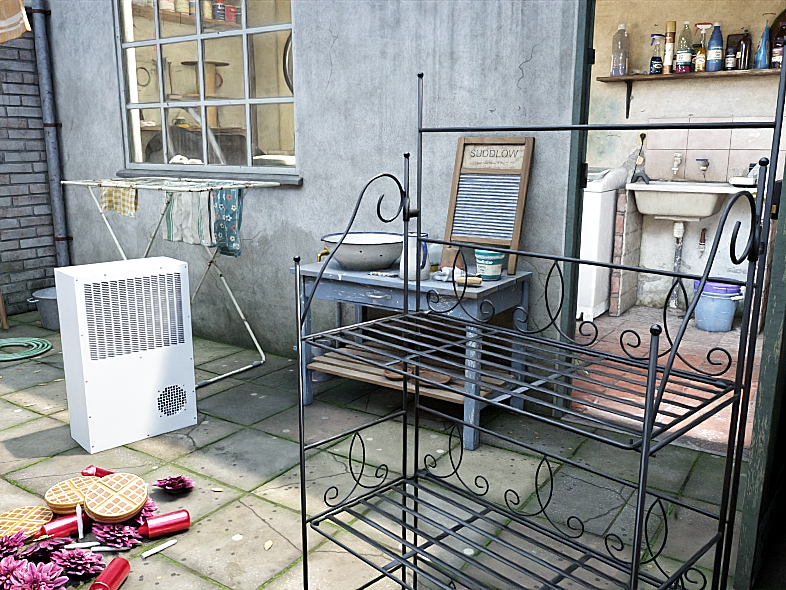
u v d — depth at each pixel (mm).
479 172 2930
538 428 2872
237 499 2301
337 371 2984
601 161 5014
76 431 2721
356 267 2916
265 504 2266
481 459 2590
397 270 2938
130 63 4290
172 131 4904
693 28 4533
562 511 2226
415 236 2686
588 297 4495
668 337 1011
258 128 6388
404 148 3180
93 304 2542
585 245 4445
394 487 1370
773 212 1629
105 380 2618
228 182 3459
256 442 2732
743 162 4500
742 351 902
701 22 4502
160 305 2717
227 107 6053
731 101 4487
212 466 2530
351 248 2843
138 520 2087
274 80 6482
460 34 2929
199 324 4199
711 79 4528
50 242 4875
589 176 4470
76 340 2559
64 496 2123
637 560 770
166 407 2903
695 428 2873
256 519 2175
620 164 4944
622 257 4626
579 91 2696
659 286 4944
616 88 4867
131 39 4276
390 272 2890
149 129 5125
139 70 5269
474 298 2513
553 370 1006
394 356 1071
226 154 5070
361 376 2921
